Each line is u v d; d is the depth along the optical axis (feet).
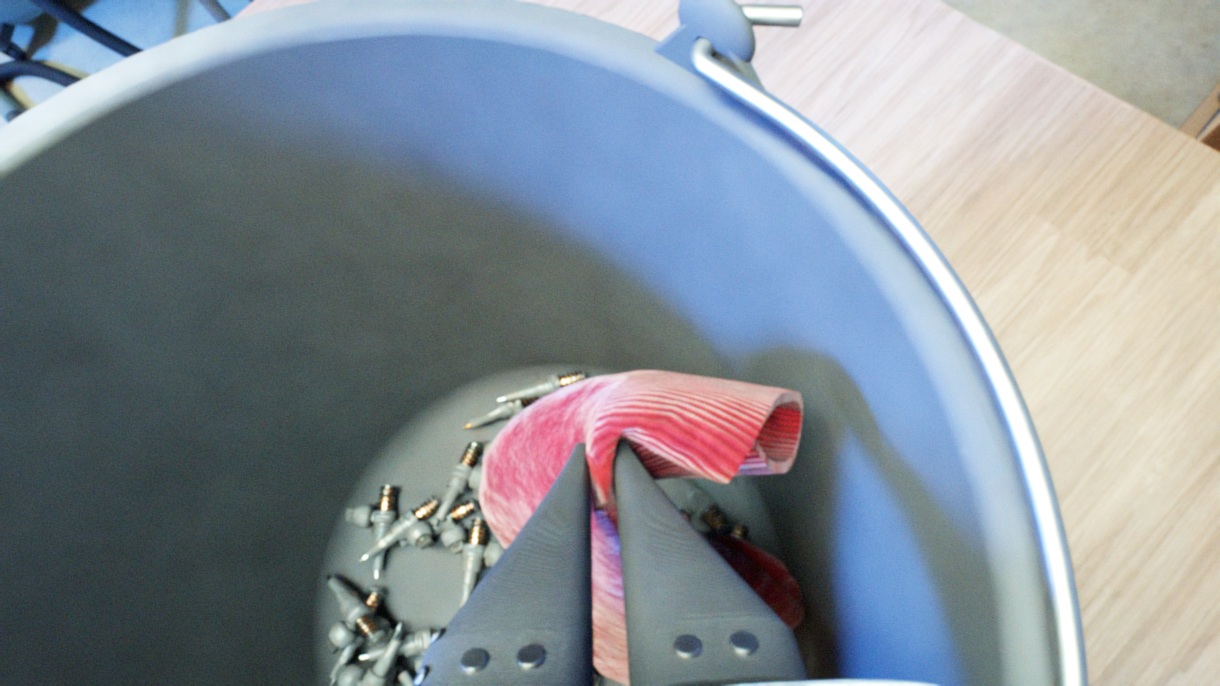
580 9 1.735
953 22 1.575
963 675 0.463
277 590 1.170
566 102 0.662
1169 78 4.037
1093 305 1.326
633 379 0.631
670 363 1.157
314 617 1.251
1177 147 1.407
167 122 0.682
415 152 0.790
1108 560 1.184
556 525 0.481
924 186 1.453
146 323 0.831
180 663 0.965
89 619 0.853
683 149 0.623
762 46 1.624
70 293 0.746
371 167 0.808
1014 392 0.418
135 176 0.710
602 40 0.583
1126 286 1.330
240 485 1.069
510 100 0.690
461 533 1.280
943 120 1.497
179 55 0.643
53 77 5.117
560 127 0.703
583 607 0.418
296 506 1.196
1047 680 0.392
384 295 1.040
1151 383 1.267
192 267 0.827
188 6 5.318
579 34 0.589
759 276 0.693
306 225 0.865
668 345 1.092
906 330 0.480
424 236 0.942
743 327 0.826
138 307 0.812
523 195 0.848
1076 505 1.218
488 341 1.244
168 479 0.949
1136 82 4.057
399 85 0.695
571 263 0.981
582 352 1.285
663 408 0.558
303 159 0.776
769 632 0.382
